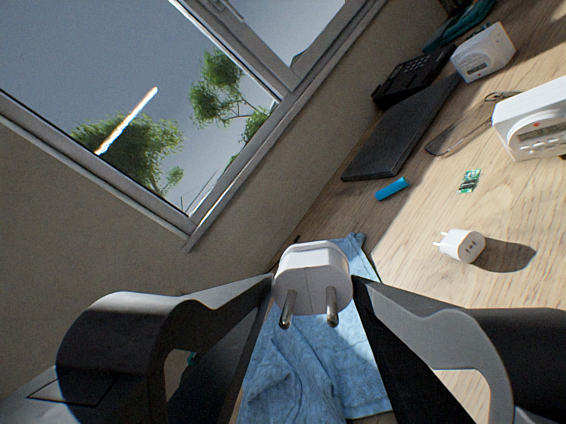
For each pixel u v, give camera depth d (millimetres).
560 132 222
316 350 322
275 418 300
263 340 463
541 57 358
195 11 729
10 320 592
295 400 309
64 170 602
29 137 596
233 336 78
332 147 840
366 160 610
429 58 689
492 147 327
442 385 60
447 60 648
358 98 856
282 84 837
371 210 479
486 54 413
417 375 62
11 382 604
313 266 96
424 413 54
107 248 648
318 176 833
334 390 260
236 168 812
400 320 58
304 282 98
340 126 843
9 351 597
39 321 612
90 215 629
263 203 778
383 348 70
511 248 228
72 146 661
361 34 837
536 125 227
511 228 240
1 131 555
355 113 858
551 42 361
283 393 327
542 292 189
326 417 262
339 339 327
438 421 53
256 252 786
